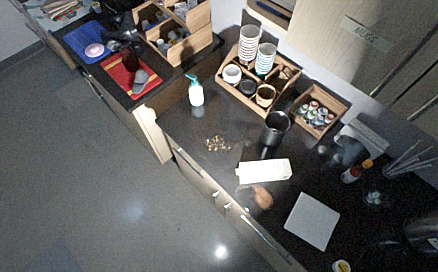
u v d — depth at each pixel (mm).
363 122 1076
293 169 1061
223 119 1175
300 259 906
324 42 577
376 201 969
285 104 1211
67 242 1785
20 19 2333
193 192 1941
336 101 1063
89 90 2394
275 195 1011
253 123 1164
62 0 1532
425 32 394
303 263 900
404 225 919
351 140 1035
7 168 2042
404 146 1003
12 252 1758
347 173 977
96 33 1438
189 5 1256
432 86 470
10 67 2525
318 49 601
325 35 563
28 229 1827
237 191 1020
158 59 1348
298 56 1101
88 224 1839
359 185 1027
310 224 958
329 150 1099
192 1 1241
